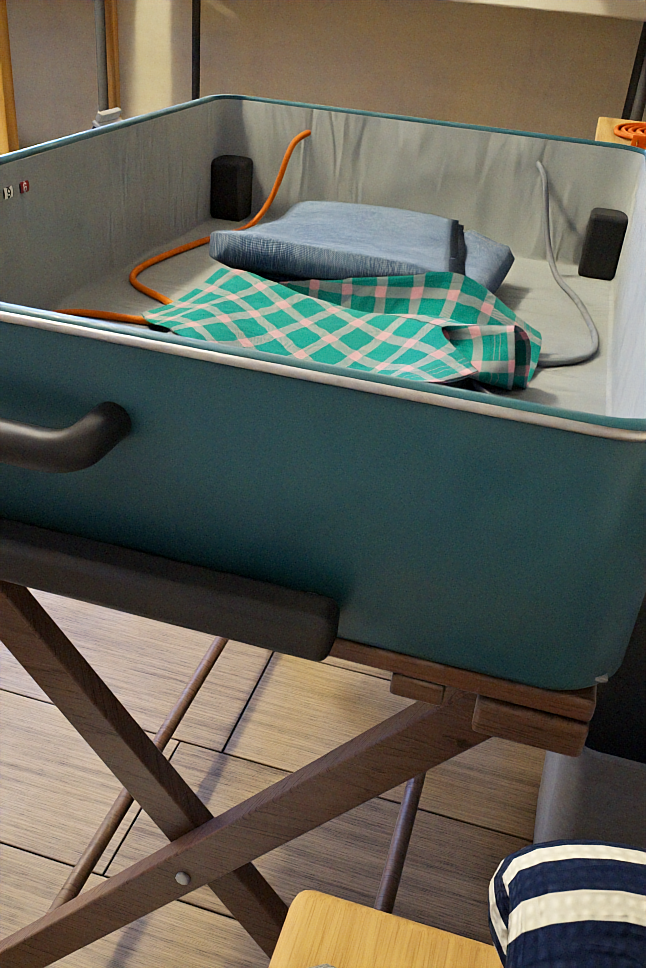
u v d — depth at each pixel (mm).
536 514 349
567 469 337
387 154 933
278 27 2653
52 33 2849
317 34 2633
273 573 400
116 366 371
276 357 351
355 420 352
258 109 948
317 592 398
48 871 851
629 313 646
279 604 382
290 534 387
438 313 688
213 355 355
